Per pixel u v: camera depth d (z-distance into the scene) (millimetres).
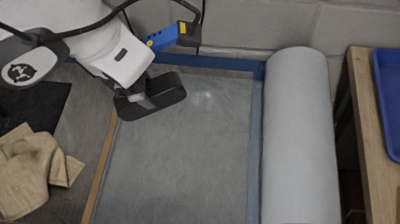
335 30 1130
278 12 1099
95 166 996
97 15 517
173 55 1221
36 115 1075
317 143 813
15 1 459
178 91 710
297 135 823
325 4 1059
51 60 508
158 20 1175
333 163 813
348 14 1077
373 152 941
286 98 884
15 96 1110
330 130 855
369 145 952
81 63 566
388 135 915
